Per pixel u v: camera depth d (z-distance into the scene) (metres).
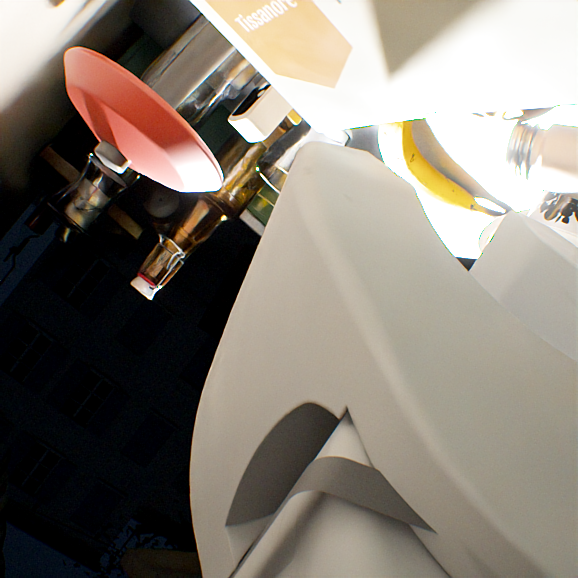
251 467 0.105
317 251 0.089
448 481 0.061
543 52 0.090
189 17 0.663
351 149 0.142
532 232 0.138
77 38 0.575
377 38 0.117
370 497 0.066
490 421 0.068
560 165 0.365
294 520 0.079
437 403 0.067
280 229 0.110
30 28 0.374
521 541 0.056
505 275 0.144
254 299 0.116
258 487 0.110
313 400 0.085
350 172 0.120
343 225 0.092
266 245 0.120
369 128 0.624
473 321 0.084
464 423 0.066
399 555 0.063
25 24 0.355
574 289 0.122
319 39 0.131
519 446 0.067
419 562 0.063
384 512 0.064
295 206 0.103
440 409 0.067
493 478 0.061
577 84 0.090
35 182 2.307
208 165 0.392
